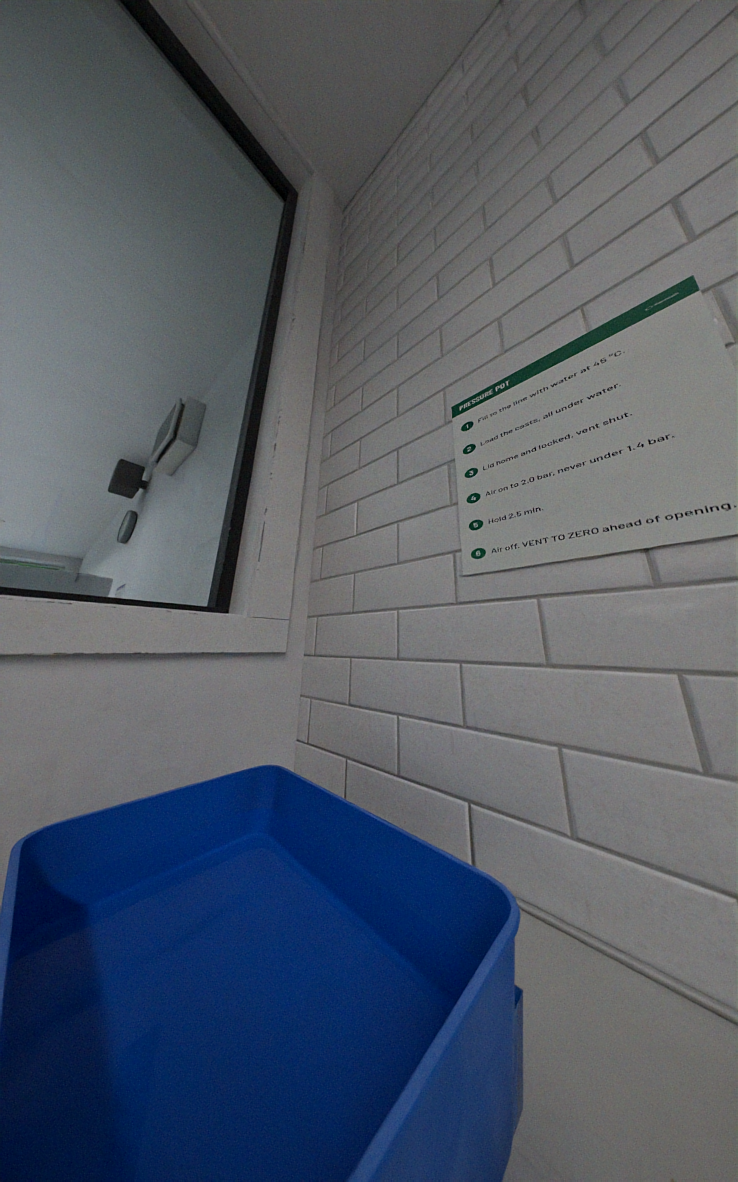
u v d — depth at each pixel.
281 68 0.601
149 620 0.316
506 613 0.277
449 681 0.298
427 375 0.426
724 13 0.277
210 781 0.259
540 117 0.400
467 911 0.154
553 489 0.273
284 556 0.454
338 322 0.655
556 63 0.405
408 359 0.463
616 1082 0.130
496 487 0.311
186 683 0.340
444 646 0.310
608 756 0.211
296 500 0.491
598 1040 0.144
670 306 0.247
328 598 0.452
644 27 0.329
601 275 0.294
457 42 0.573
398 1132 0.073
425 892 0.170
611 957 0.183
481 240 0.419
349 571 0.435
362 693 0.366
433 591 0.334
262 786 0.285
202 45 0.563
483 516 0.313
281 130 0.657
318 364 0.613
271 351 0.585
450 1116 0.089
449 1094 0.090
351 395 0.547
